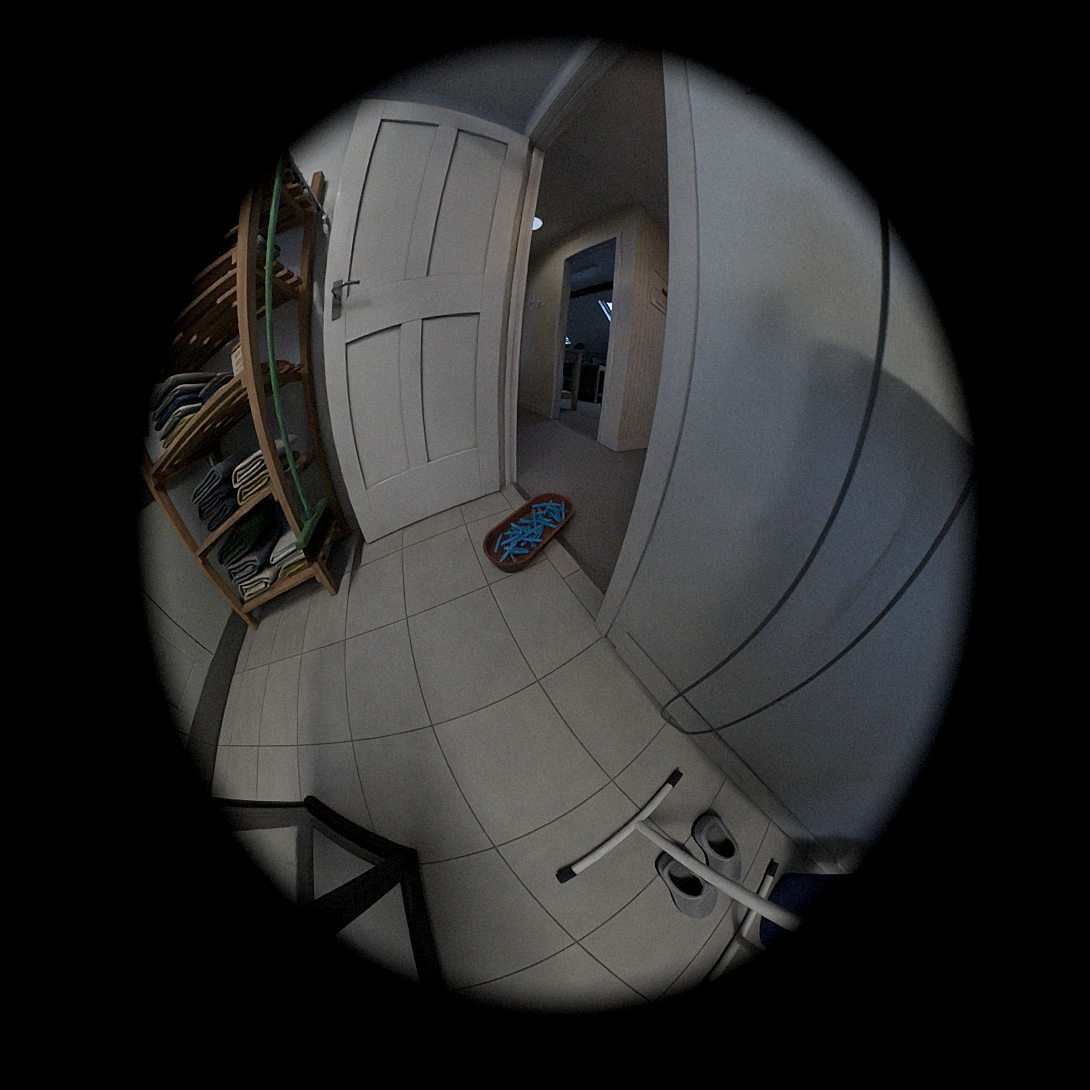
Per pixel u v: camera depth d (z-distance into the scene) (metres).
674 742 0.296
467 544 0.787
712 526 0.249
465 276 0.396
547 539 0.752
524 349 2.455
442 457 0.806
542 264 1.466
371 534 0.676
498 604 0.616
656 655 0.402
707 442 0.223
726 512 0.222
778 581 0.150
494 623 0.565
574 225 0.782
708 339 0.156
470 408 0.780
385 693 0.300
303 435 0.303
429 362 0.551
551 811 0.184
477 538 0.818
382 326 0.318
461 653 0.474
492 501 1.017
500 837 0.110
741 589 0.211
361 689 0.265
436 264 0.294
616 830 0.131
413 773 0.171
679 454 0.272
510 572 0.705
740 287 0.071
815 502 0.088
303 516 0.366
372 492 0.614
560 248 1.141
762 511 0.168
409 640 0.452
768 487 0.153
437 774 0.197
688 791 0.167
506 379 0.823
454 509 0.944
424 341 0.485
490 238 0.315
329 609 0.379
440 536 0.799
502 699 0.404
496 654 0.495
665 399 0.249
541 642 0.541
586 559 0.793
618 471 1.418
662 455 0.286
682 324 0.168
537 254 1.404
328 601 0.398
